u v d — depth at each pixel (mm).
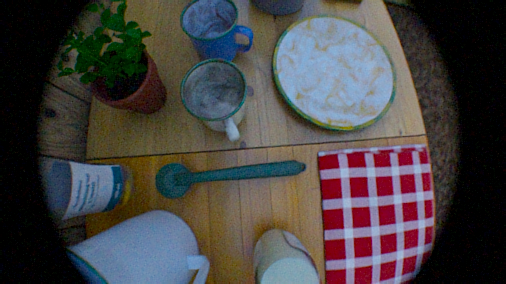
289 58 336
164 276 183
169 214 289
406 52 1366
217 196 307
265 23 366
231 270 286
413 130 325
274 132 325
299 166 302
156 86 280
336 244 287
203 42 276
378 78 330
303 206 303
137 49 180
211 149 321
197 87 296
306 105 317
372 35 337
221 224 299
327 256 285
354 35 345
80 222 289
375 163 307
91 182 214
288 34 338
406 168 306
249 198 306
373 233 289
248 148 329
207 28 346
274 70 321
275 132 325
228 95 336
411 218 291
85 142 324
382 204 297
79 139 310
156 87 281
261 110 333
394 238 286
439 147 1224
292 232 296
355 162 308
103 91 263
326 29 348
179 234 255
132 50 181
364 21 369
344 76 339
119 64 243
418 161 307
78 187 192
